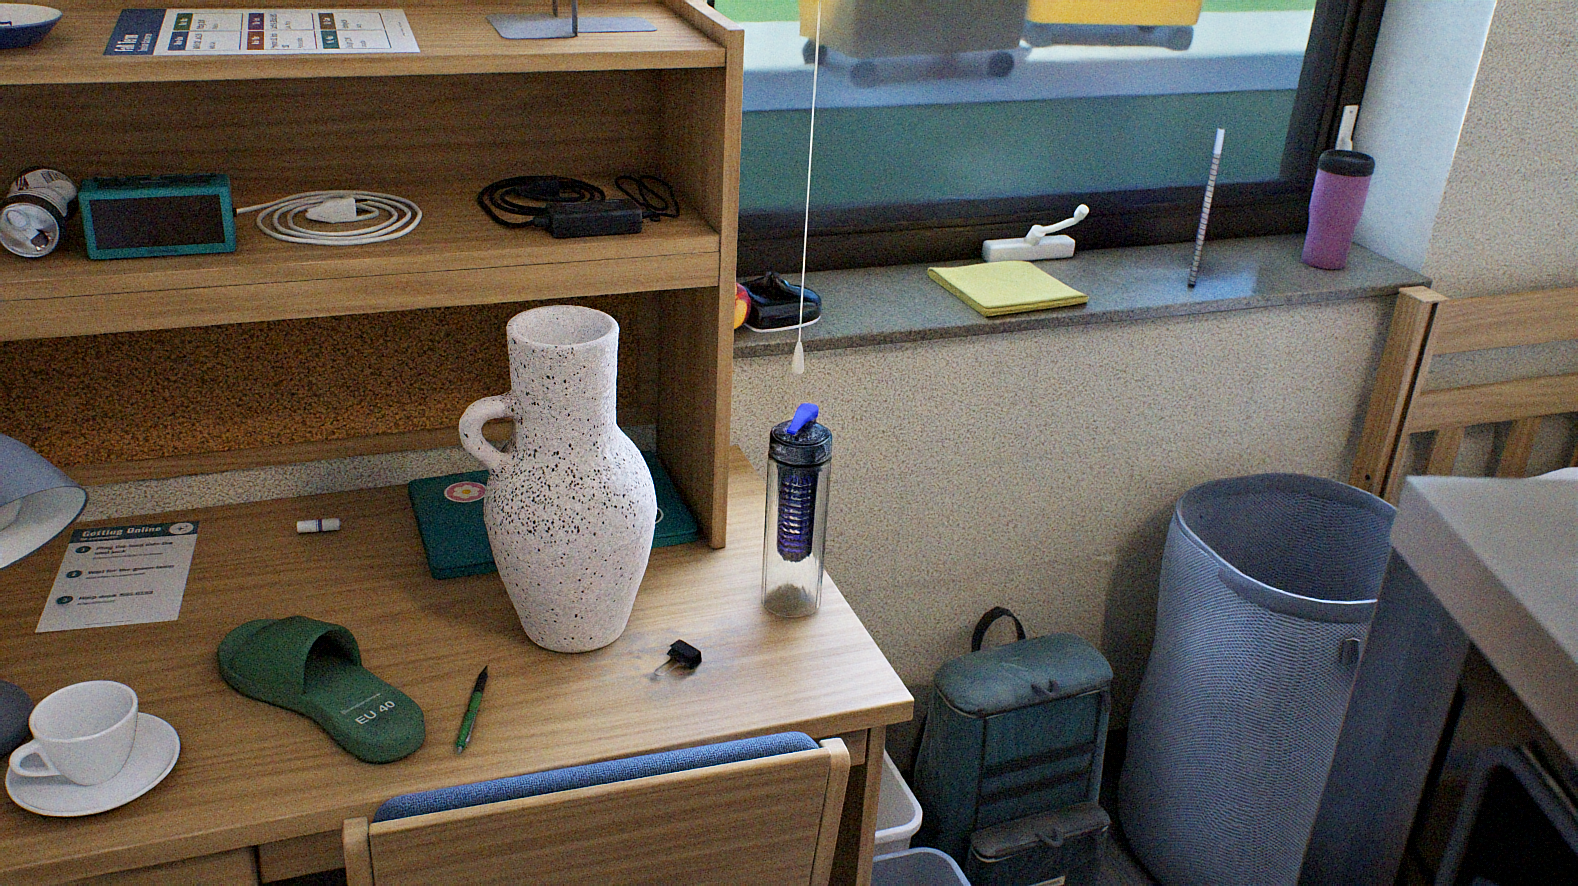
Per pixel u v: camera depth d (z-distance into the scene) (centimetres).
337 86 159.3
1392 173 231.5
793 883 143.0
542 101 167.7
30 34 129.7
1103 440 221.6
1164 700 221.5
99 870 125.3
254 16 148.4
